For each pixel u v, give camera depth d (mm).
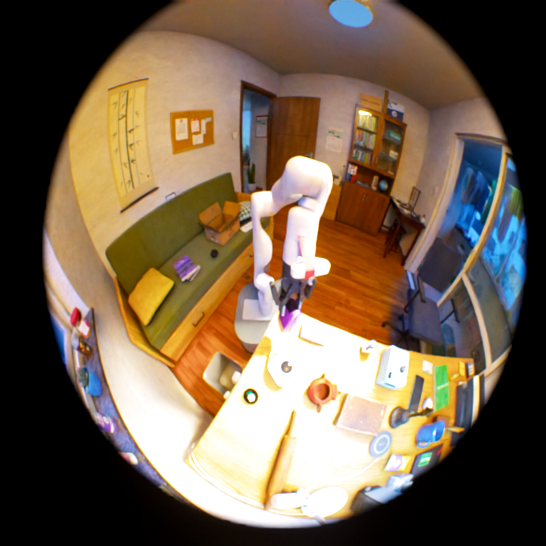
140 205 816
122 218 652
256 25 407
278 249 1960
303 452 167
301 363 358
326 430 219
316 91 1760
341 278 1656
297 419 240
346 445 165
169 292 837
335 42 595
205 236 1363
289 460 137
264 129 2671
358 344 427
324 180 259
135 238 740
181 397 461
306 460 144
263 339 441
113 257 536
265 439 199
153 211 884
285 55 1057
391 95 1168
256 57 1084
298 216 279
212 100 1056
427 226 1334
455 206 1596
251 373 351
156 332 597
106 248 485
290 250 305
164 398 308
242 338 823
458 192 1398
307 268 268
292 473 108
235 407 262
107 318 265
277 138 2424
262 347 419
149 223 858
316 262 289
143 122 510
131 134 456
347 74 1272
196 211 1342
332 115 1922
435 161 1059
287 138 2353
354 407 245
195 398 594
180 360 804
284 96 2028
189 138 1053
